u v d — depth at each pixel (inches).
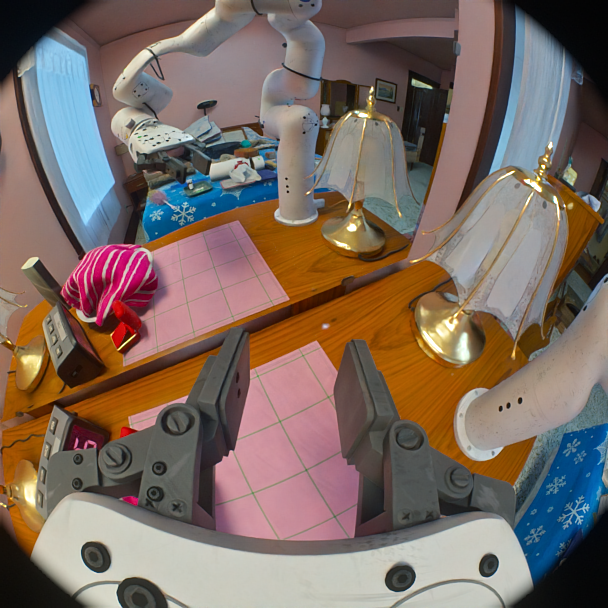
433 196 15.16
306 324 15.29
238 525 7.31
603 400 23.57
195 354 15.17
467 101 8.80
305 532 7.19
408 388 12.13
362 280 18.84
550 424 4.34
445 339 12.55
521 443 8.26
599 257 62.85
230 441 2.45
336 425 10.96
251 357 13.72
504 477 7.18
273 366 13.29
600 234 52.03
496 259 6.88
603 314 2.36
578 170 45.81
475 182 15.03
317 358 13.61
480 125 10.94
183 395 11.92
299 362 13.45
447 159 12.66
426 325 13.53
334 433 10.68
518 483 22.92
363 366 2.84
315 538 6.94
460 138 11.44
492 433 7.47
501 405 7.29
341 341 14.40
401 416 11.07
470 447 8.92
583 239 19.09
